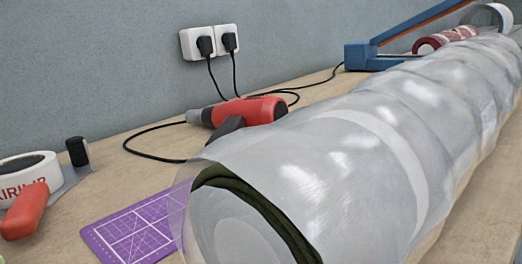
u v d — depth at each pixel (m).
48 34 0.647
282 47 1.133
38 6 0.627
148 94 0.817
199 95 0.925
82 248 0.364
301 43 1.202
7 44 0.604
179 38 0.852
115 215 0.420
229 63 0.982
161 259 0.332
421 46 1.404
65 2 0.658
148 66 0.805
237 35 0.934
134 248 0.351
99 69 0.726
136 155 0.625
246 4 0.990
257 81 1.076
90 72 0.714
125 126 0.789
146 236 0.369
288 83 1.128
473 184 0.401
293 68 1.193
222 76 0.971
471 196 0.378
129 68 0.773
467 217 0.343
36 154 0.536
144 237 0.368
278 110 0.623
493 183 0.399
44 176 0.486
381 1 1.574
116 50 0.745
